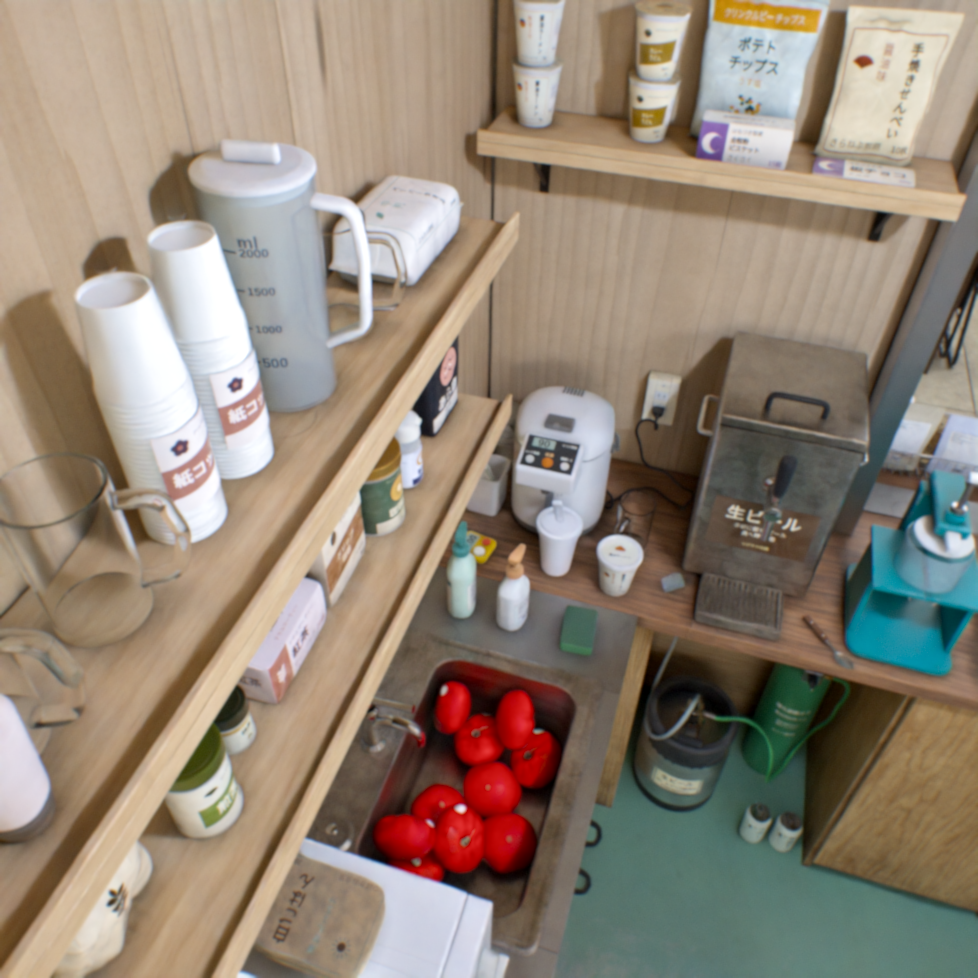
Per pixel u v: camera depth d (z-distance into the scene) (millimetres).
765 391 1588
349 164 1111
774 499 1524
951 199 1319
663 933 2148
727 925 2164
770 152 1391
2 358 633
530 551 1885
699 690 2355
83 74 649
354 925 994
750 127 1375
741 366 1647
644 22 1370
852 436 1494
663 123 1477
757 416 1532
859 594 1684
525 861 1495
